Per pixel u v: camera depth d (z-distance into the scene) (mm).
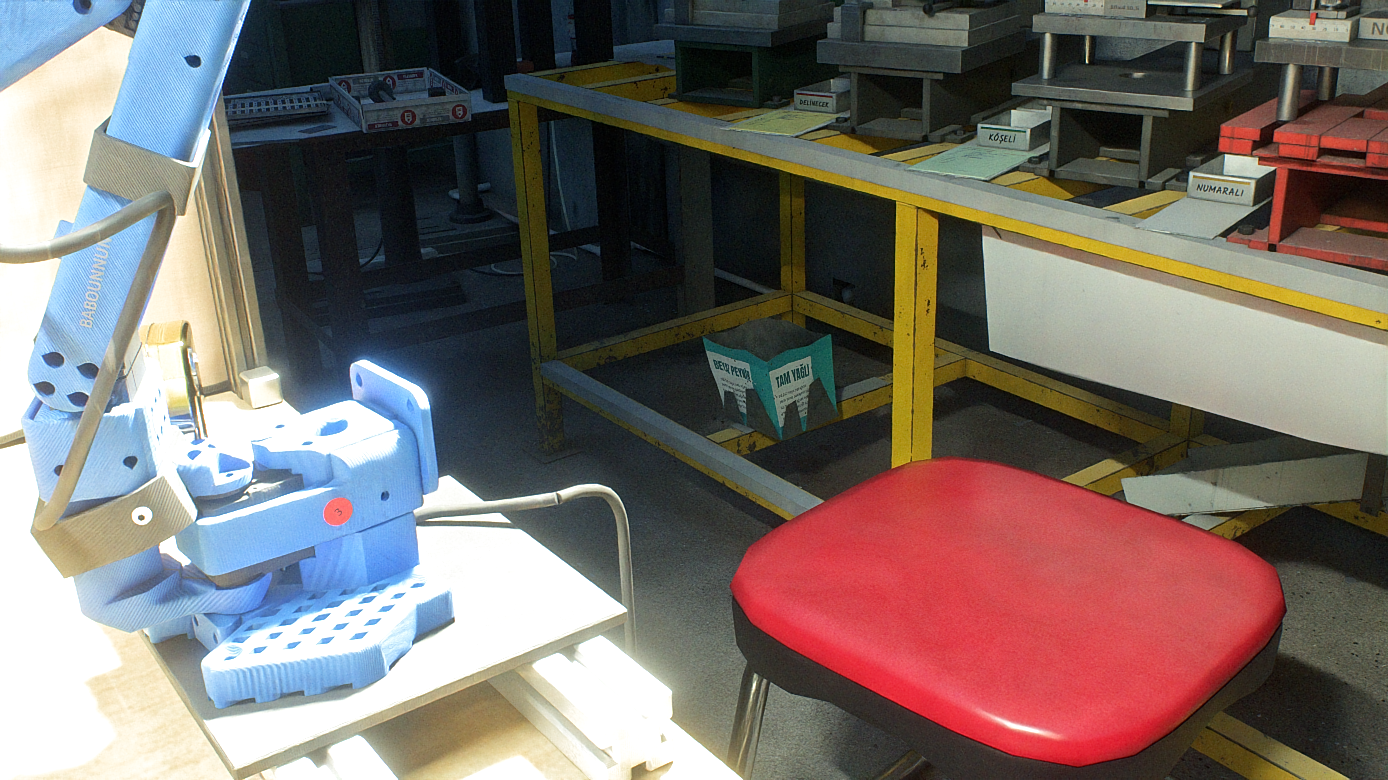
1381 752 1808
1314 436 1420
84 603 454
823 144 1872
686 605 2208
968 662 1235
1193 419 2243
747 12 2108
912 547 1427
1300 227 1396
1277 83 1932
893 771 1761
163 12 388
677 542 2402
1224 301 1439
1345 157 1290
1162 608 1304
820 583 1370
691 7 2144
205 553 458
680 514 2499
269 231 3053
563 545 2406
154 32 390
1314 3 1313
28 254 367
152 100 396
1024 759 1173
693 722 1921
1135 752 1169
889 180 1738
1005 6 1887
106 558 444
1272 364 1424
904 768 1769
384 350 2819
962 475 1581
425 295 3609
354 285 2737
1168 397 1557
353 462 478
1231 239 1390
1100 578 1356
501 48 2756
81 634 570
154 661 550
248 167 4874
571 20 2915
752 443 2349
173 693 528
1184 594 1326
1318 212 1434
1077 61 1770
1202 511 2003
